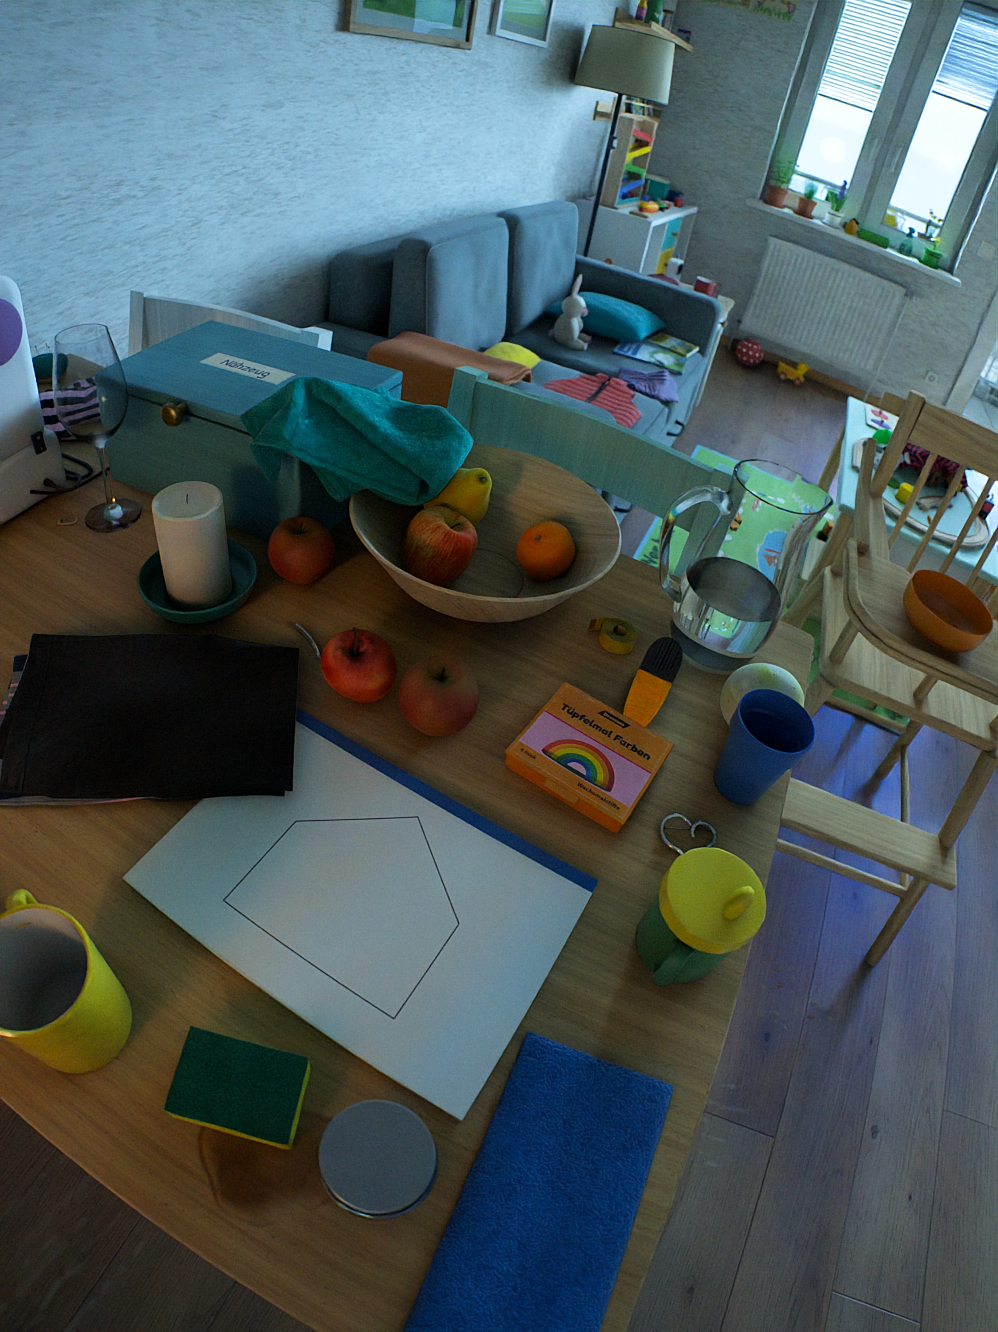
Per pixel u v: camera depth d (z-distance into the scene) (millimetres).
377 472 702
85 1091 368
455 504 747
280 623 693
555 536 740
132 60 893
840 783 1675
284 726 586
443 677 600
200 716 581
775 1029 1208
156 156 1040
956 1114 1101
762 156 3229
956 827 1112
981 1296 868
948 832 1125
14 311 589
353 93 1398
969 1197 986
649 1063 452
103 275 1076
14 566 685
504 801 591
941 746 1832
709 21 2883
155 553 693
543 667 711
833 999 1264
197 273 1285
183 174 1117
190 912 468
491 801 589
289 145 1319
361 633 622
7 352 604
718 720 699
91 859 483
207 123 1098
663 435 2357
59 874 468
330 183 1506
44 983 401
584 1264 347
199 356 779
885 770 1665
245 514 765
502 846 555
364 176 1604
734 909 446
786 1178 1006
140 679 596
